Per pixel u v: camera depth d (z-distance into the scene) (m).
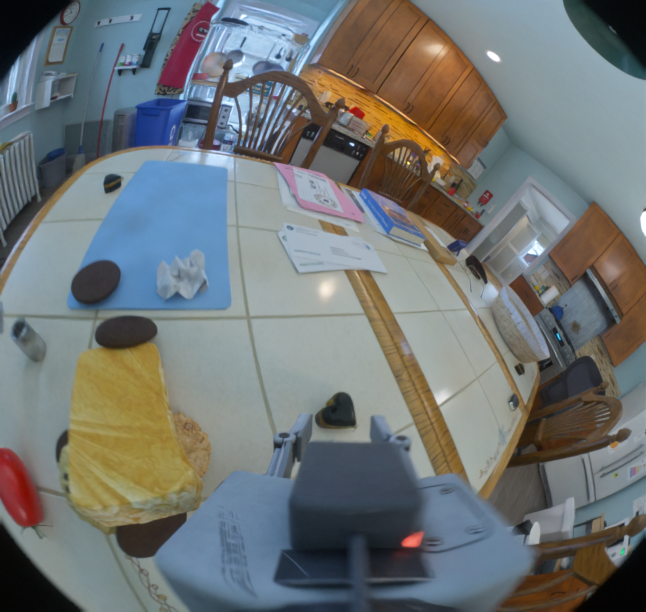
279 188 0.547
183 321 0.231
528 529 0.464
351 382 0.290
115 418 0.086
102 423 0.078
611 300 1.103
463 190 3.042
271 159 0.763
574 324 1.742
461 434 0.313
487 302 0.836
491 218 2.863
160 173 0.368
